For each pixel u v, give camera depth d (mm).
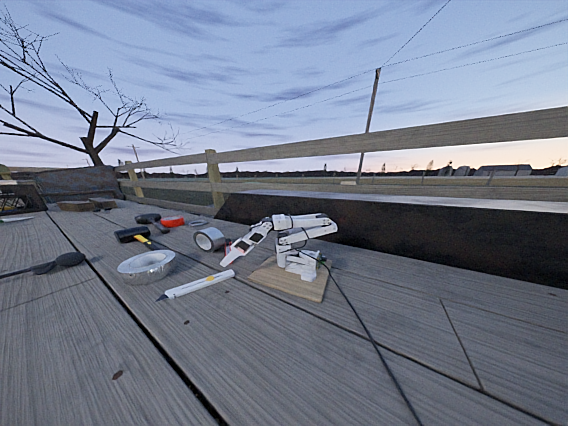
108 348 243
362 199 593
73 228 829
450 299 334
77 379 206
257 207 846
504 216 405
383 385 197
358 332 264
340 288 368
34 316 301
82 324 283
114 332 268
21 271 411
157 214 918
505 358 225
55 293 360
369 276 411
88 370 215
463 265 480
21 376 209
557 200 644
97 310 313
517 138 644
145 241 588
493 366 216
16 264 483
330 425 165
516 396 186
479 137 693
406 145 826
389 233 556
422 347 240
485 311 303
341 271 433
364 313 300
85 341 254
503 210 403
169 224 817
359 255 520
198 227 827
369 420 169
